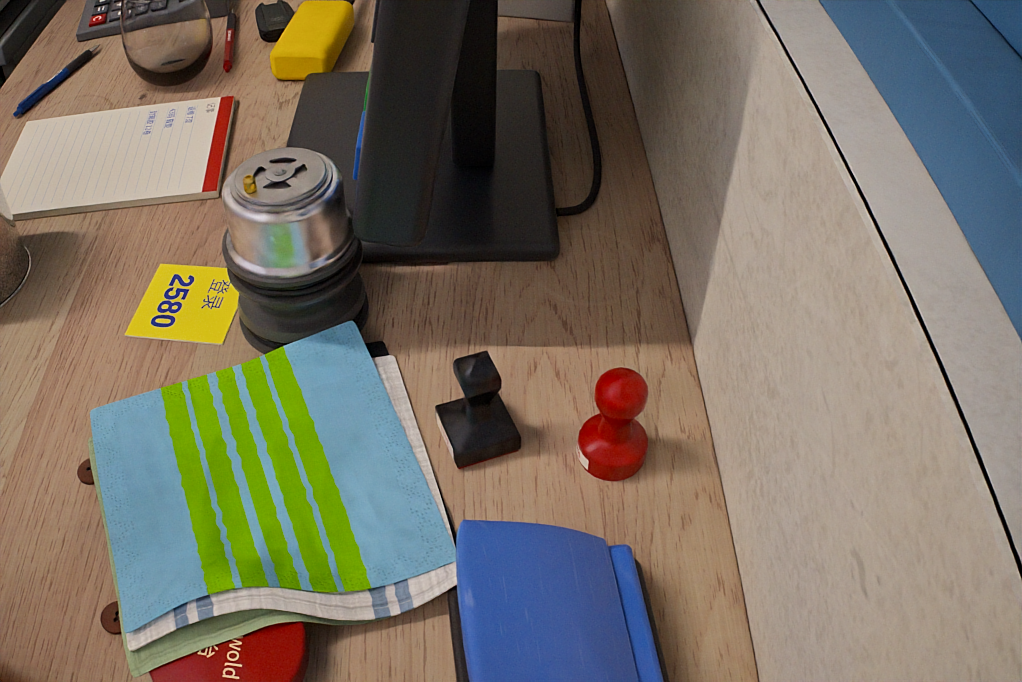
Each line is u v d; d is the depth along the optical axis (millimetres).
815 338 390
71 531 507
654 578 498
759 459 472
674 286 662
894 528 306
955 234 332
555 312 641
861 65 423
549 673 391
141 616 445
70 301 643
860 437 340
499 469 549
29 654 450
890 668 301
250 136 791
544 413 579
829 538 369
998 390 277
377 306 643
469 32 640
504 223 680
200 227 703
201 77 866
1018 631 221
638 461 536
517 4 938
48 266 670
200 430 558
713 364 569
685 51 623
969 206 321
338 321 601
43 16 1047
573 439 565
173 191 722
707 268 581
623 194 737
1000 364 285
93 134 785
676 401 587
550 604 417
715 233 560
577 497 535
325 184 548
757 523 472
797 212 410
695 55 594
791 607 413
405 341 620
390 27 450
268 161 560
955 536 261
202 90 848
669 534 518
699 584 495
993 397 275
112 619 466
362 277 664
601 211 721
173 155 758
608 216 716
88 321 629
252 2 984
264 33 906
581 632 413
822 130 379
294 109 821
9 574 484
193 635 442
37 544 500
